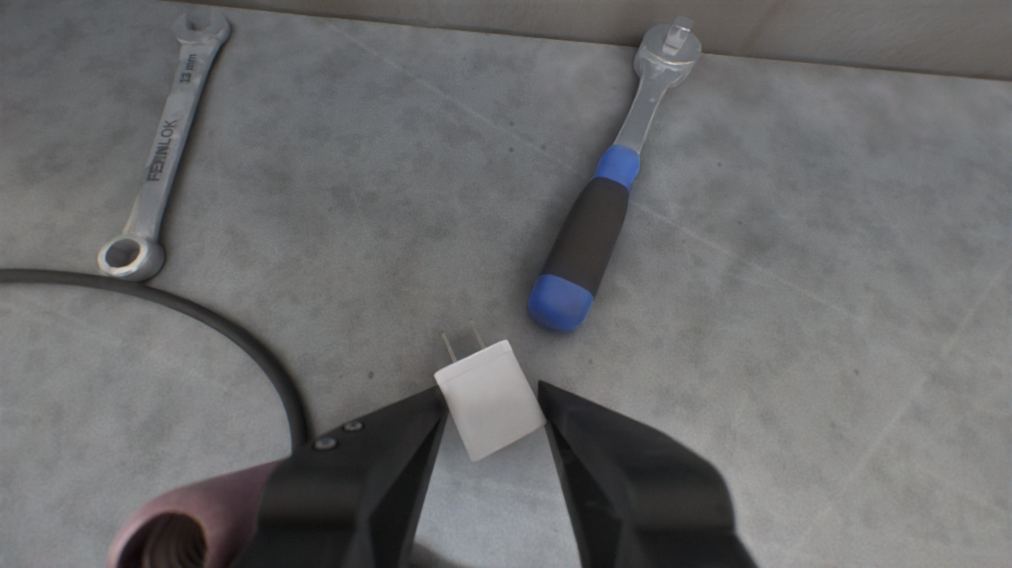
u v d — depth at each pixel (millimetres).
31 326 150
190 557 76
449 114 193
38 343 148
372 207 174
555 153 188
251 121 187
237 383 146
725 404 151
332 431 85
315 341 152
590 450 83
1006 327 167
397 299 160
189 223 167
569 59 209
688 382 153
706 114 200
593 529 92
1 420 138
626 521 66
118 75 193
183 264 161
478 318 158
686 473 66
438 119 192
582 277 137
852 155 195
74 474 134
